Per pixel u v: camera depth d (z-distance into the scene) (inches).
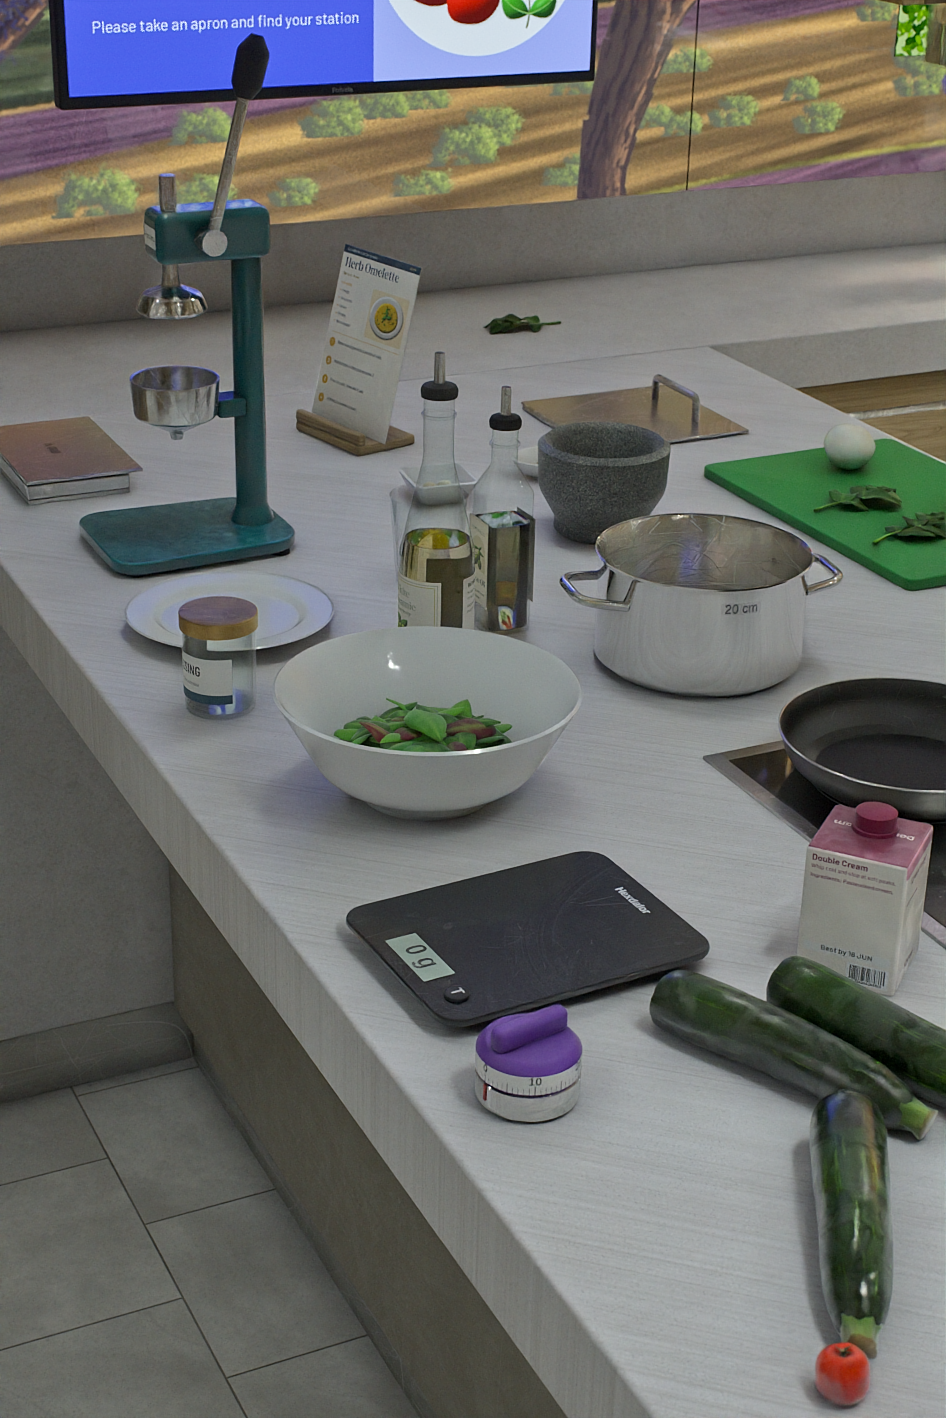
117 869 113.03
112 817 111.69
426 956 59.76
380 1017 58.26
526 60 115.12
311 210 124.55
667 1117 54.44
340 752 65.56
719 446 103.82
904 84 138.75
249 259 86.10
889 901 58.55
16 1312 100.92
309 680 70.99
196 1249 105.26
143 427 104.50
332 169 124.14
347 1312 101.41
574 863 64.76
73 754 109.30
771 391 112.35
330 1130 96.91
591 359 117.26
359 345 102.61
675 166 133.80
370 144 124.55
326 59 110.32
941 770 71.89
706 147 134.23
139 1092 116.94
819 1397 45.55
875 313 127.30
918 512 93.07
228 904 66.67
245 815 68.59
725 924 63.12
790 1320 47.70
